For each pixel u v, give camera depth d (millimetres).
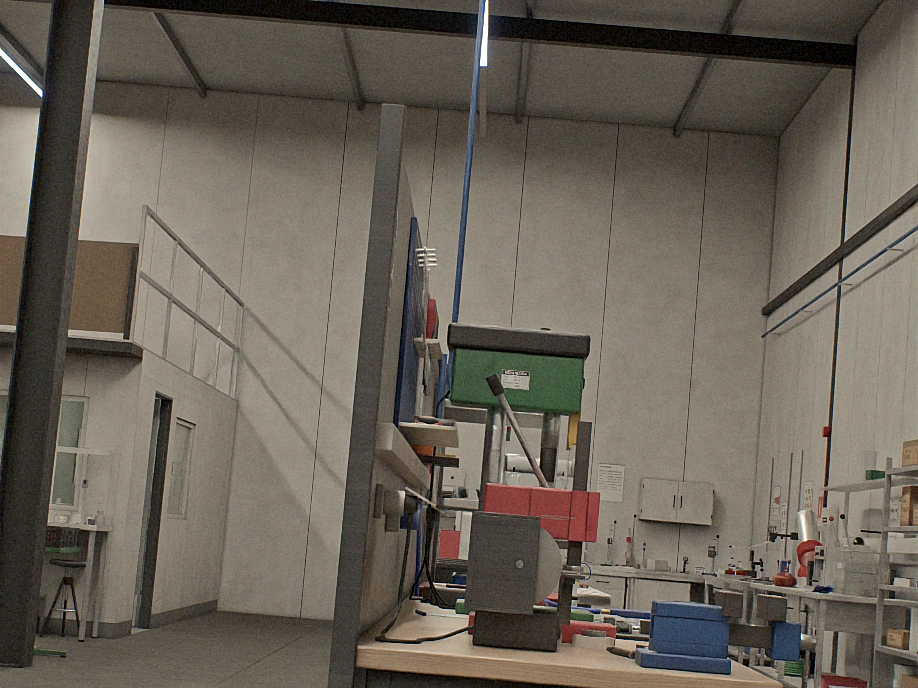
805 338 18859
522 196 21792
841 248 16929
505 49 19018
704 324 21619
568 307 21653
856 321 16275
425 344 4319
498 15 17807
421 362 5154
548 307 21655
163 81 21749
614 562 21344
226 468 21141
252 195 21820
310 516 21427
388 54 19623
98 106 21945
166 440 17108
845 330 16749
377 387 3018
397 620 4003
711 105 20618
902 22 15399
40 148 12361
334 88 21359
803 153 19995
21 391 12260
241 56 20251
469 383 4698
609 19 17618
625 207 21769
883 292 15249
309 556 21380
